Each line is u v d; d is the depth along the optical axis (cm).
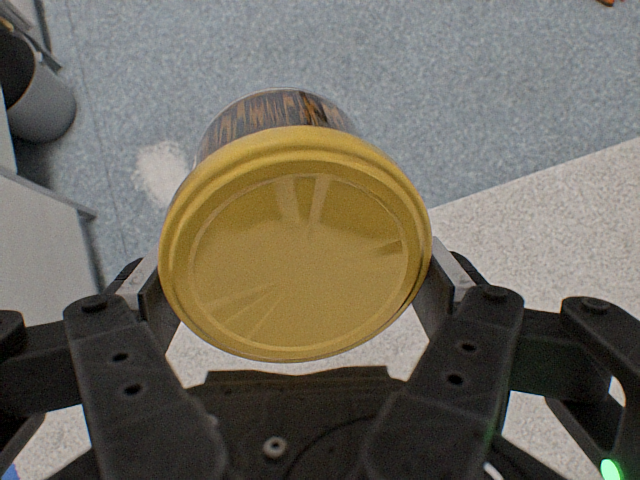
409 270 11.9
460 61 145.9
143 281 11.0
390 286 12.1
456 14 149.6
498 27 147.6
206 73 151.0
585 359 9.2
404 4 151.7
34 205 108.5
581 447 9.0
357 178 10.2
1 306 87.0
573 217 42.4
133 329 7.8
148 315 10.7
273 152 9.7
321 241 11.0
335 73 147.9
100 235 141.2
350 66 148.1
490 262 42.0
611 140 137.0
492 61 145.1
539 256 41.8
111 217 142.3
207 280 11.1
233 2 156.3
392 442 5.1
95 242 140.8
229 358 41.7
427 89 144.5
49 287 103.5
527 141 138.6
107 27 157.5
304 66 149.2
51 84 135.5
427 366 6.8
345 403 6.9
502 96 142.3
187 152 145.3
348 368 7.9
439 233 42.9
